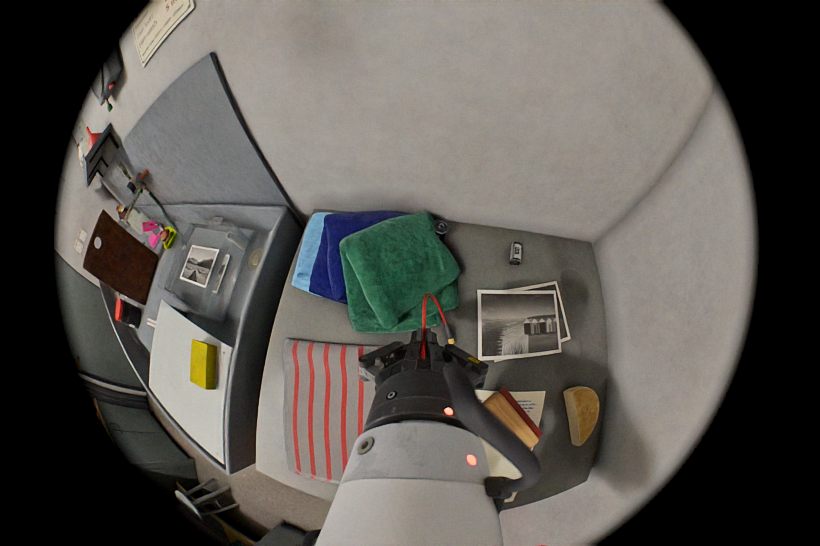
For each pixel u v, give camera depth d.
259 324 0.369
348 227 0.361
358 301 0.310
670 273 0.170
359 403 0.277
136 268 0.375
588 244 0.416
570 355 0.299
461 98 0.219
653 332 0.185
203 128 0.244
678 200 0.149
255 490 0.498
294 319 0.348
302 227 0.568
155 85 0.115
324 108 0.249
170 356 0.260
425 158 0.316
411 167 0.337
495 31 0.134
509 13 0.109
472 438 0.076
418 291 0.331
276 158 0.339
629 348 0.237
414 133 0.278
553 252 0.408
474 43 0.153
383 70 0.198
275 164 0.353
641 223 0.258
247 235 0.559
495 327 0.337
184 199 0.477
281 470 0.194
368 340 0.334
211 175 0.369
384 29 0.151
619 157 0.209
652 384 0.138
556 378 0.281
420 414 0.091
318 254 0.358
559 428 0.228
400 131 0.278
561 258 0.400
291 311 0.356
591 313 0.334
